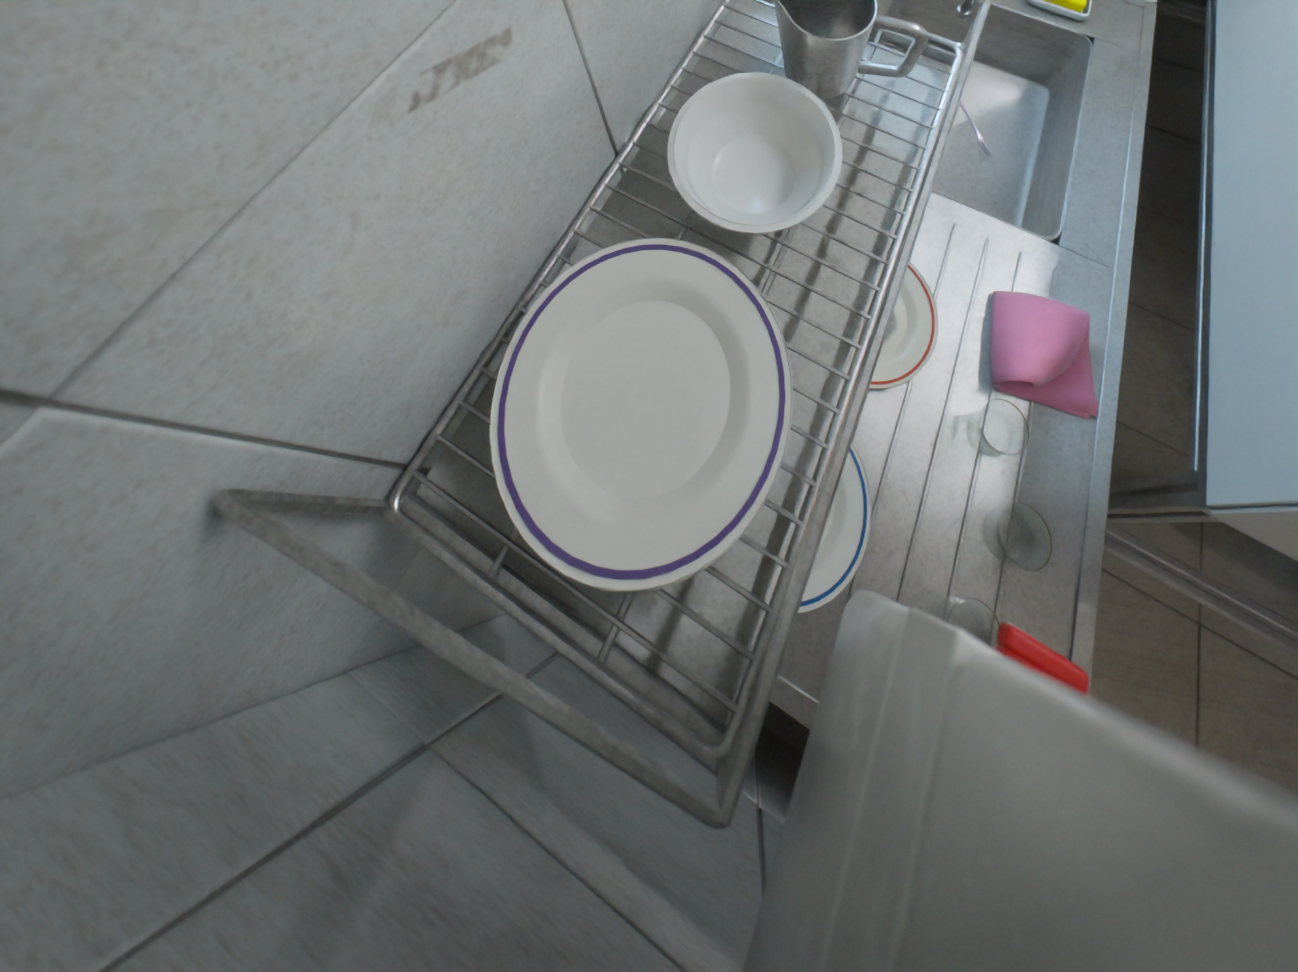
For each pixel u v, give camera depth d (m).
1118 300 0.908
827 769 0.262
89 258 0.200
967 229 0.977
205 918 0.240
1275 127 0.958
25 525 0.211
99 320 0.210
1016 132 1.279
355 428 0.357
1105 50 1.194
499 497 0.422
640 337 0.447
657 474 0.398
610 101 0.515
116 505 0.239
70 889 0.222
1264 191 0.925
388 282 0.339
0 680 0.222
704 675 0.369
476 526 0.412
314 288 0.292
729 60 0.648
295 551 0.274
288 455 0.315
